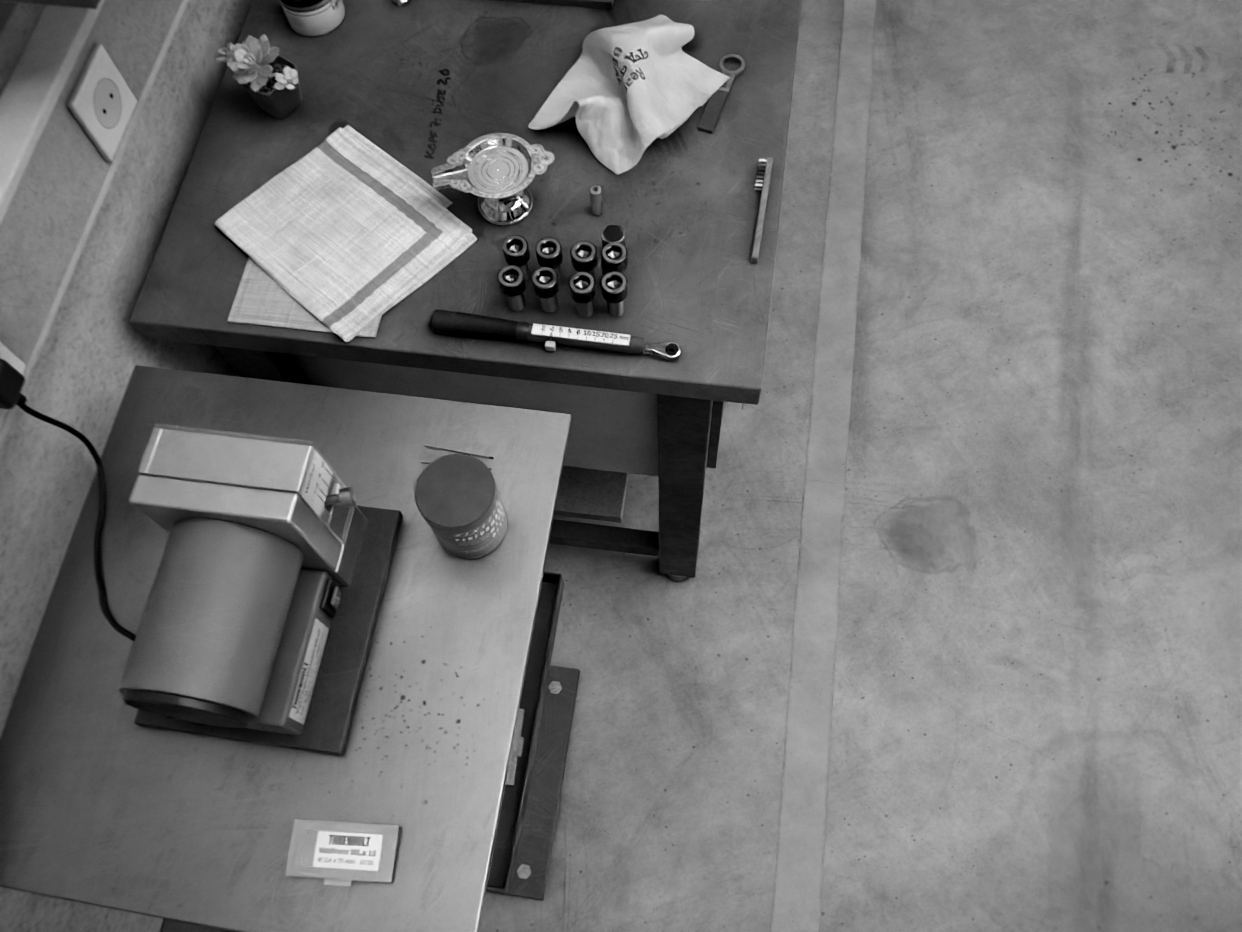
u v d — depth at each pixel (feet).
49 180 3.300
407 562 3.400
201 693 2.668
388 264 4.049
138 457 3.605
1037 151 7.776
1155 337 7.100
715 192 4.138
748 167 4.179
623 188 4.169
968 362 7.095
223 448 2.863
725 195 4.130
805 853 5.893
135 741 3.210
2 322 3.164
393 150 4.304
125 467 3.592
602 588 6.578
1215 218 7.465
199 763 3.174
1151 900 5.701
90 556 3.465
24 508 3.640
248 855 3.059
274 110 4.328
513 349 3.896
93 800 3.144
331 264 4.058
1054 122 7.878
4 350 3.146
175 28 3.909
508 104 4.372
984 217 7.562
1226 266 7.300
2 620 3.586
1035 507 6.654
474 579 3.365
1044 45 8.189
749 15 4.505
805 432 6.945
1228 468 6.694
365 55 4.522
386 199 4.171
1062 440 6.830
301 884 3.020
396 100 4.411
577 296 3.769
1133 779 5.963
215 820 3.104
